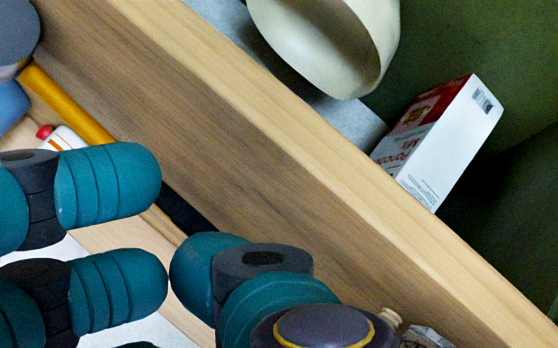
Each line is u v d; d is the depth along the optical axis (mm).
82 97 689
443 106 859
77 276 210
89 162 205
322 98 1116
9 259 961
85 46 551
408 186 811
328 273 589
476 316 441
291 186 484
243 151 494
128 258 223
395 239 440
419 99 963
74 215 201
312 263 205
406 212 446
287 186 490
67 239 985
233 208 629
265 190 529
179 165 639
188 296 222
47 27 582
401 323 562
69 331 208
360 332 151
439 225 448
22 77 599
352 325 153
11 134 988
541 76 778
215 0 1123
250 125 447
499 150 959
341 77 923
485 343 467
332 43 937
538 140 838
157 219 928
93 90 640
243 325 177
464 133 847
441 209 1045
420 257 440
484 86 868
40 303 198
